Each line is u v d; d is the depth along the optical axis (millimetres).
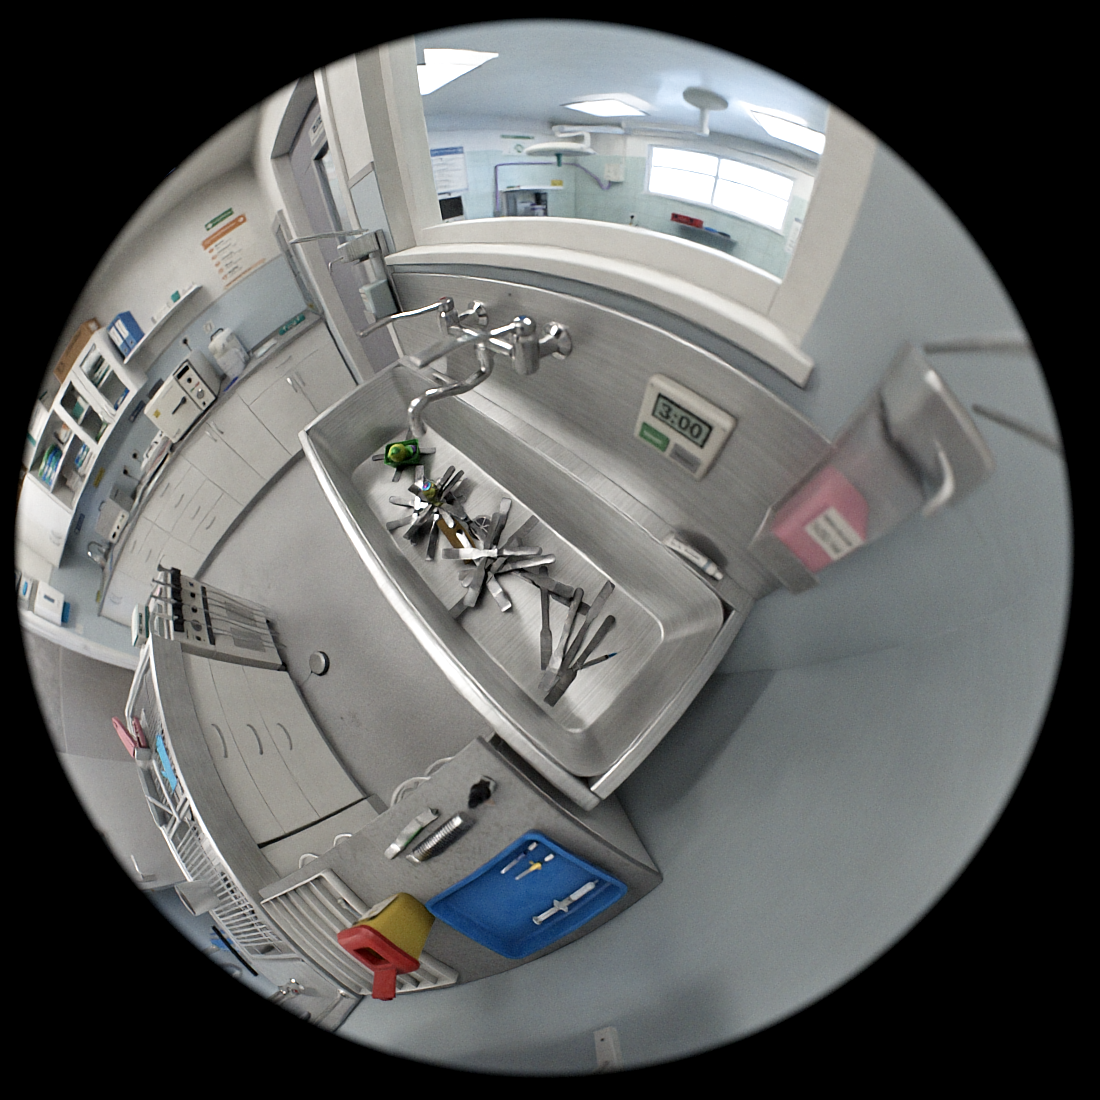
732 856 200
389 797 955
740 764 366
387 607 1348
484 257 285
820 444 193
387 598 443
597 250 253
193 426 901
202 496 1177
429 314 506
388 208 288
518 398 539
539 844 283
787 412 203
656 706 386
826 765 201
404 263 384
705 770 438
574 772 335
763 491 288
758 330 164
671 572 491
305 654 1235
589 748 438
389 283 483
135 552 723
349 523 504
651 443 348
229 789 342
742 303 197
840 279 81
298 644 1256
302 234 555
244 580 1419
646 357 285
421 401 368
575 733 544
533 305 329
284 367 1241
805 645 382
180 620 537
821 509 174
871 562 208
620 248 233
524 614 665
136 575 761
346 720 1106
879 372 106
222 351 903
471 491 806
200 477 1102
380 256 408
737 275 175
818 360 150
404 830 279
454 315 370
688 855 262
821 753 225
